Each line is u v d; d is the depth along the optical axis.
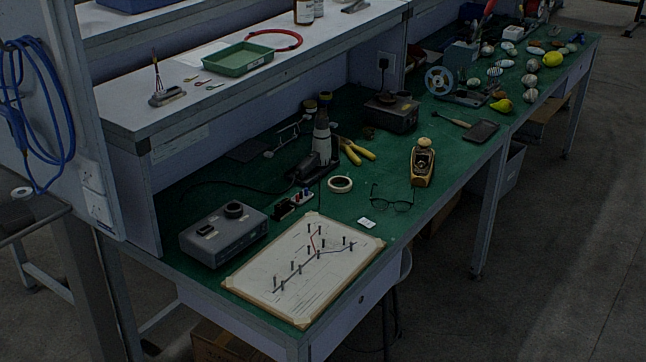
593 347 2.370
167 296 2.603
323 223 1.747
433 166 2.045
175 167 1.932
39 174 1.559
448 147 2.157
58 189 1.529
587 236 2.974
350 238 1.688
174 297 2.598
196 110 1.555
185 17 1.870
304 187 1.925
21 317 2.494
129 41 1.727
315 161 1.980
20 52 1.288
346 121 2.328
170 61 1.785
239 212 1.666
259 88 1.741
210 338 2.119
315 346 1.492
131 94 1.585
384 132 2.252
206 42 2.017
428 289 2.647
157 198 1.874
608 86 4.536
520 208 3.175
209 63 1.704
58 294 2.407
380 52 2.469
